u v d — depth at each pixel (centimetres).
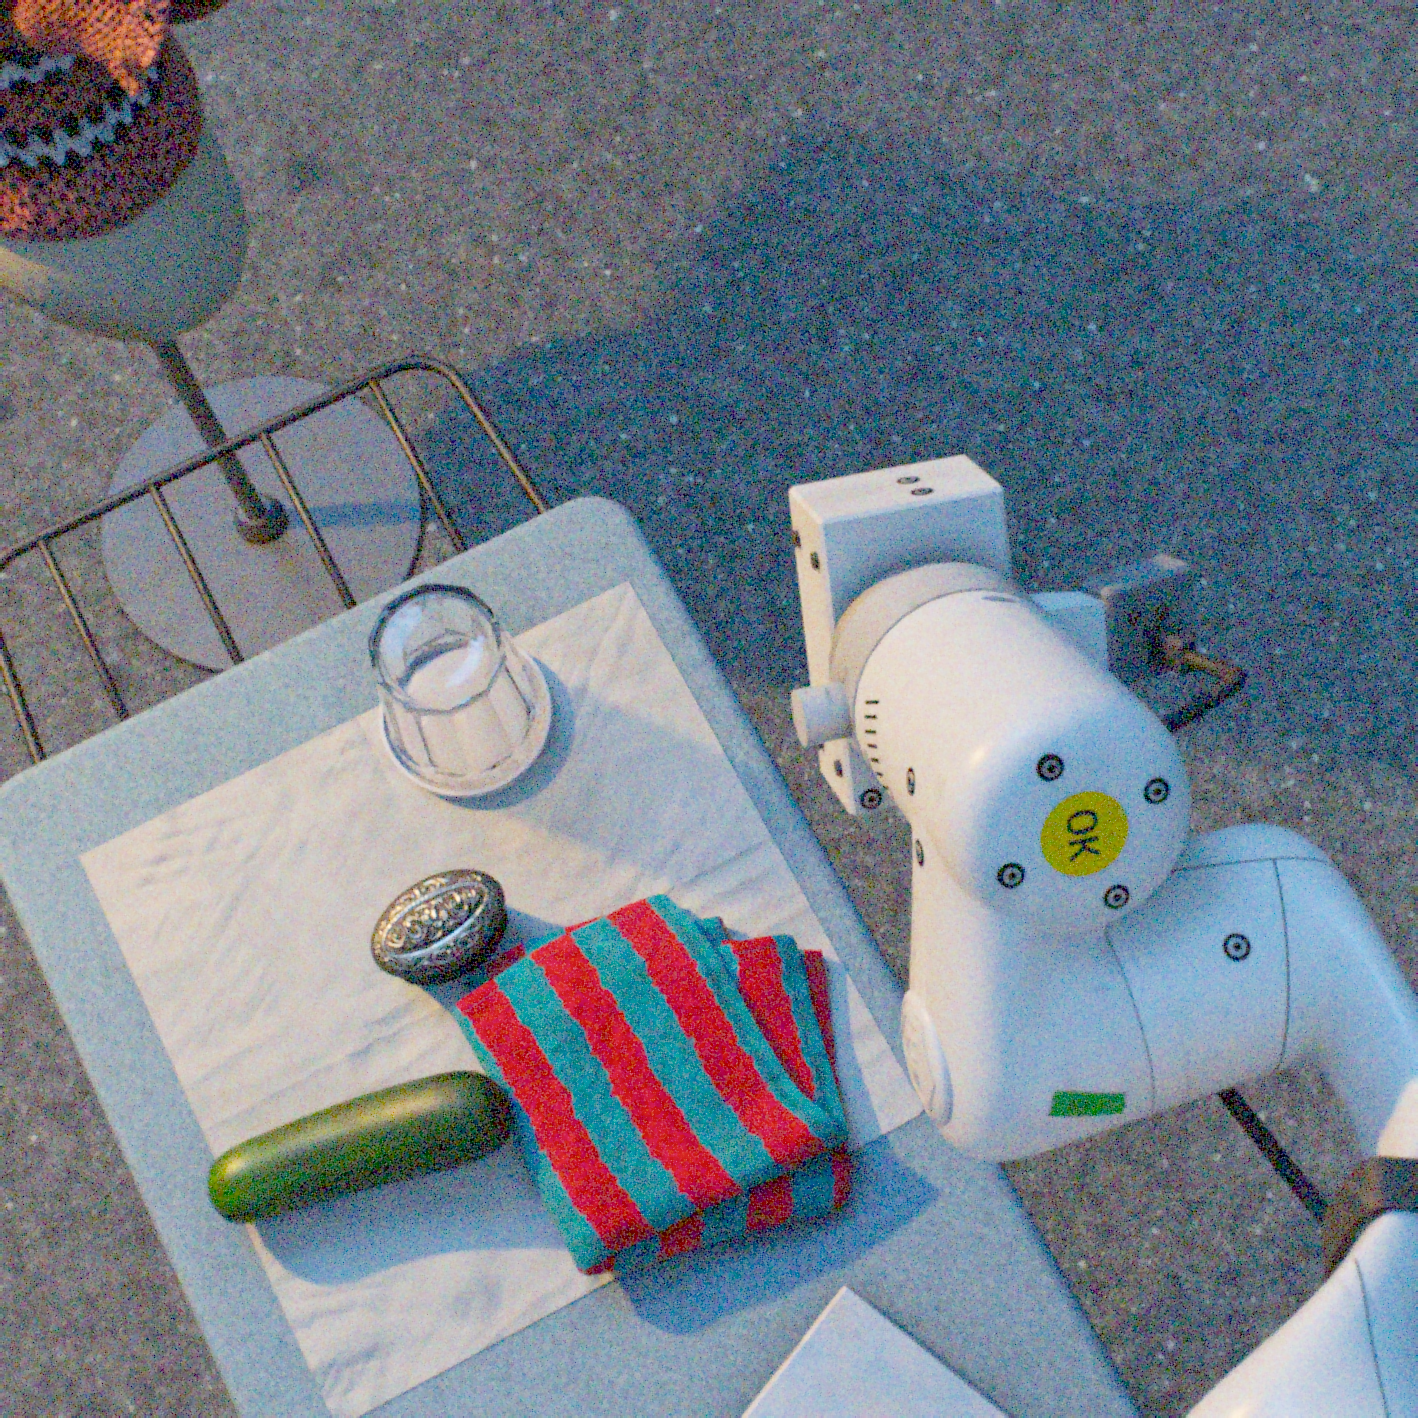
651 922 121.3
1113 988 71.1
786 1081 118.2
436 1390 116.8
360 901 124.5
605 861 124.6
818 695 78.0
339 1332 117.7
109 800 126.9
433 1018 122.4
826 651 82.3
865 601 79.1
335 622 129.7
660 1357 116.8
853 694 77.3
